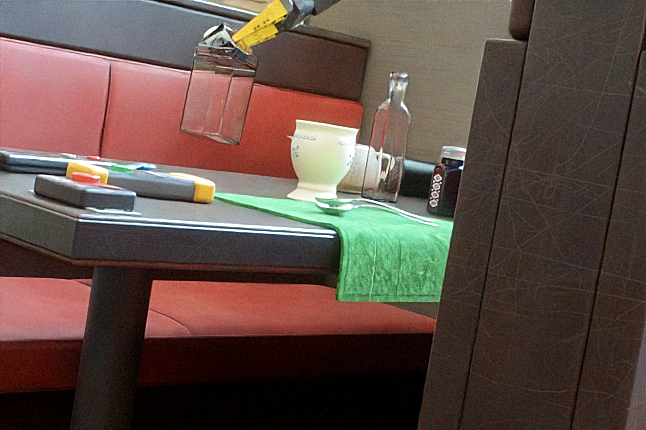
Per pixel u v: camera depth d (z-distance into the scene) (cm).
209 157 250.9
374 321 242.1
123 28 235.1
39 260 233.6
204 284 251.9
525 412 61.4
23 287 214.6
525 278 61.9
